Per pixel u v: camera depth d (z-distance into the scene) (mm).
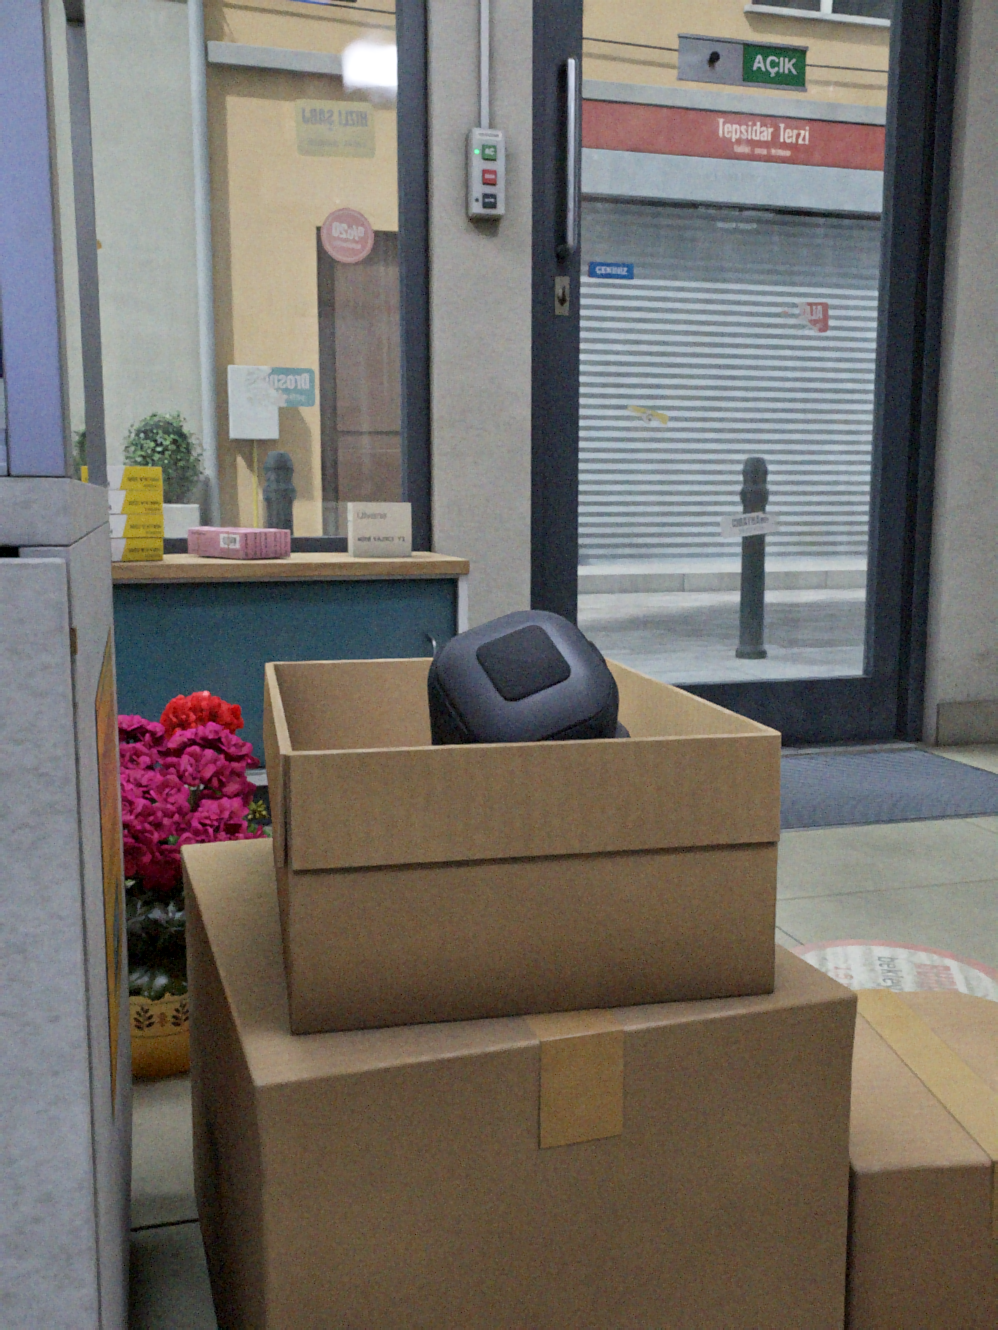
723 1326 707
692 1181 688
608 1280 678
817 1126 711
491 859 661
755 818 685
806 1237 718
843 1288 731
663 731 870
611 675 694
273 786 716
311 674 984
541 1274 664
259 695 2186
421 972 661
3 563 435
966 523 2895
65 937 457
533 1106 651
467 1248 648
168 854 1216
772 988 706
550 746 657
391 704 1000
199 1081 923
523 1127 650
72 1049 463
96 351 945
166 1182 1068
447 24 2429
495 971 670
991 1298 790
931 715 2959
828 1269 726
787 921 1723
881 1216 778
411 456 2574
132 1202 1038
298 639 2192
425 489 2590
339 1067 615
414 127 2491
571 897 673
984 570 2925
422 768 644
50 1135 465
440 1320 648
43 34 435
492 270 2515
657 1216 683
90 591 600
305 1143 611
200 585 2134
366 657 2230
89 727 540
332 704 991
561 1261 667
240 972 738
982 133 2777
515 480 2585
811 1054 704
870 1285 783
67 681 446
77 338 940
